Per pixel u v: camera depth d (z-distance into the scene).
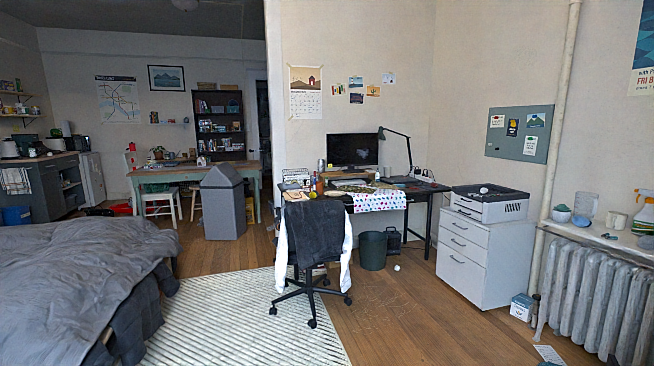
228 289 2.423
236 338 1.872
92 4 3.681
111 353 1.413
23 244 1.723
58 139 4.238
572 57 1.719
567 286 1.624
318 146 2.860
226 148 5.329
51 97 4.734
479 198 2.066
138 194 3.500
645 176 1.490
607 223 1.577
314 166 2.889
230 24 4.504
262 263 2.843
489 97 2.372
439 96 2.953
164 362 1.692
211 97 5.327
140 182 3.482
